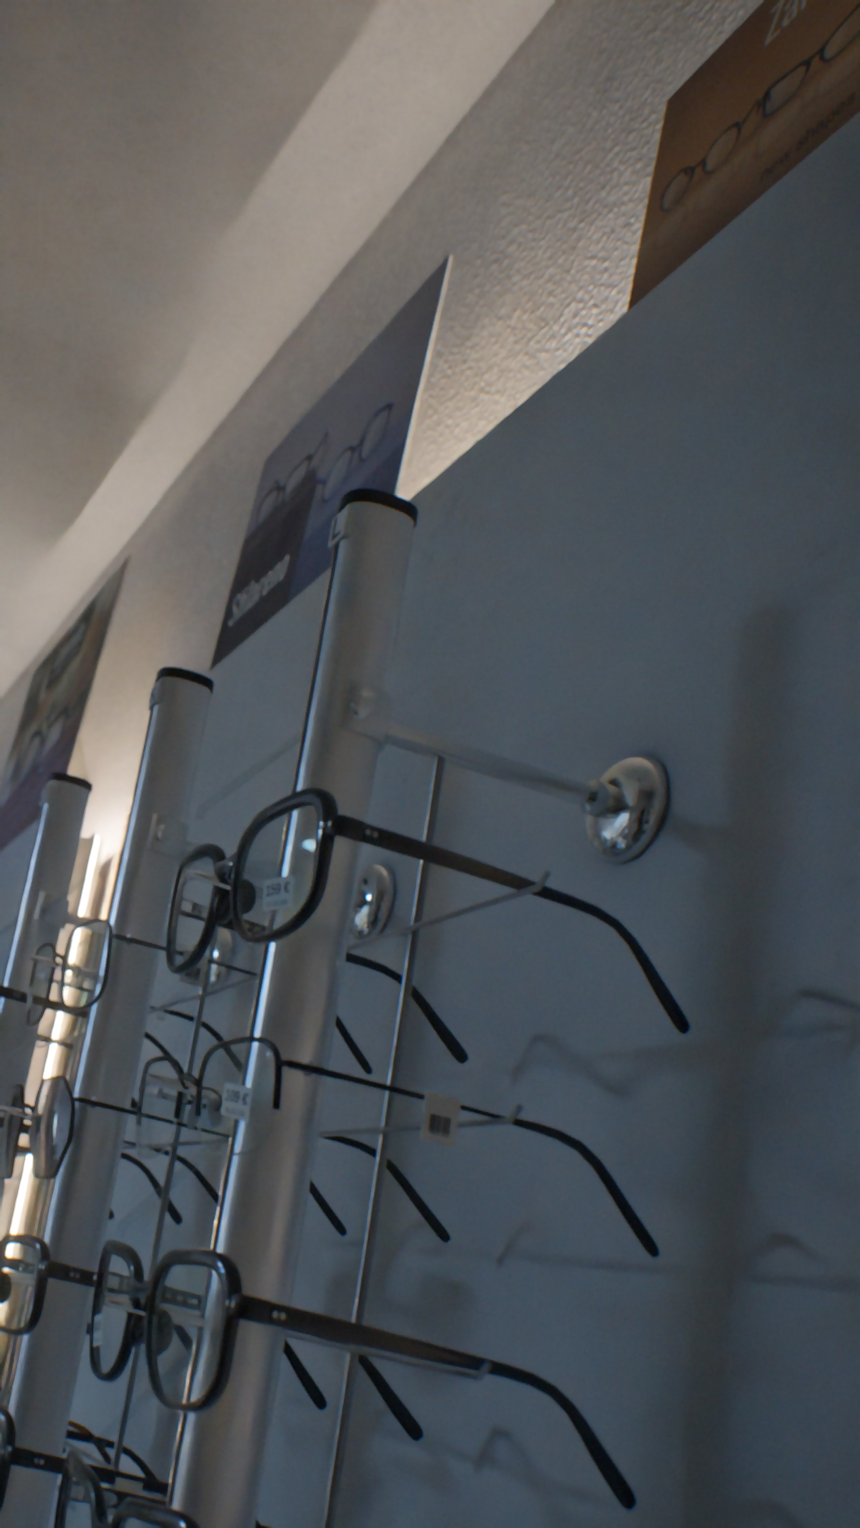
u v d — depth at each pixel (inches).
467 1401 23.29
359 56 48.64
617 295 36.15
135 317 64.06
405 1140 27.42
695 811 21.93
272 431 61.36
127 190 56.83
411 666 33.02
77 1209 27.89
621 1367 20.12
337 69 49.32
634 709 24.19
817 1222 17.57
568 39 43.35
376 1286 26.95
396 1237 26.75
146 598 74.53
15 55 51.72
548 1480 20.91
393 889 30.70
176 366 66.75
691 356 25.51
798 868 19.53
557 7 44.82
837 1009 18.20
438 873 29.09
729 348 24.47
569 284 38.83
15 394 71.65
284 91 50.67
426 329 39.69
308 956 20.96
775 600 21.52
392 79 49.23
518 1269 22.97
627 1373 19.97
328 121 51.50
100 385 69.41
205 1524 18.82
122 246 59.91
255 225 57.13
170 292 61.98
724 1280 18.74
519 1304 22.70
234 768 42.78
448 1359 17.60
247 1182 20.06
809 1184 17.85
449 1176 25.62
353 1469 25.96
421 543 34.39
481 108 48.60
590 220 38.69
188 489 72.46
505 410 40.42
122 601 79.64
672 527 24.61
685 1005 20.93
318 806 19.14
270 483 49.59
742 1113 19.26
